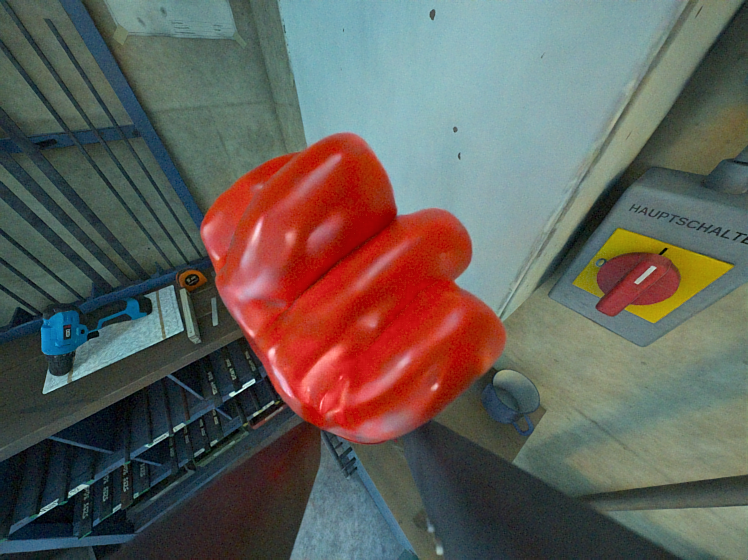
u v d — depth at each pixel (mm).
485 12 155
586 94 136
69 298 813
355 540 969
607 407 396
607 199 283
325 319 60
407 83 221
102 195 730
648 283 199
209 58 714
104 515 739
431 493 60
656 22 109
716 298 197
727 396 277
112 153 662
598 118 137
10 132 535
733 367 263
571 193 167
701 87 205
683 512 375
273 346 64
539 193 176
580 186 170
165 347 638
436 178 242
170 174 770
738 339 252
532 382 459
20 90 557
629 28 116
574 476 524
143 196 790
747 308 238
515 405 499
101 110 644
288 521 54
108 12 573
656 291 214
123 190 753
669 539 413
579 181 162
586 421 439
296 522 60
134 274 892
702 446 317
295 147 900
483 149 194
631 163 252
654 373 323
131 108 647
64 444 698
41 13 524
